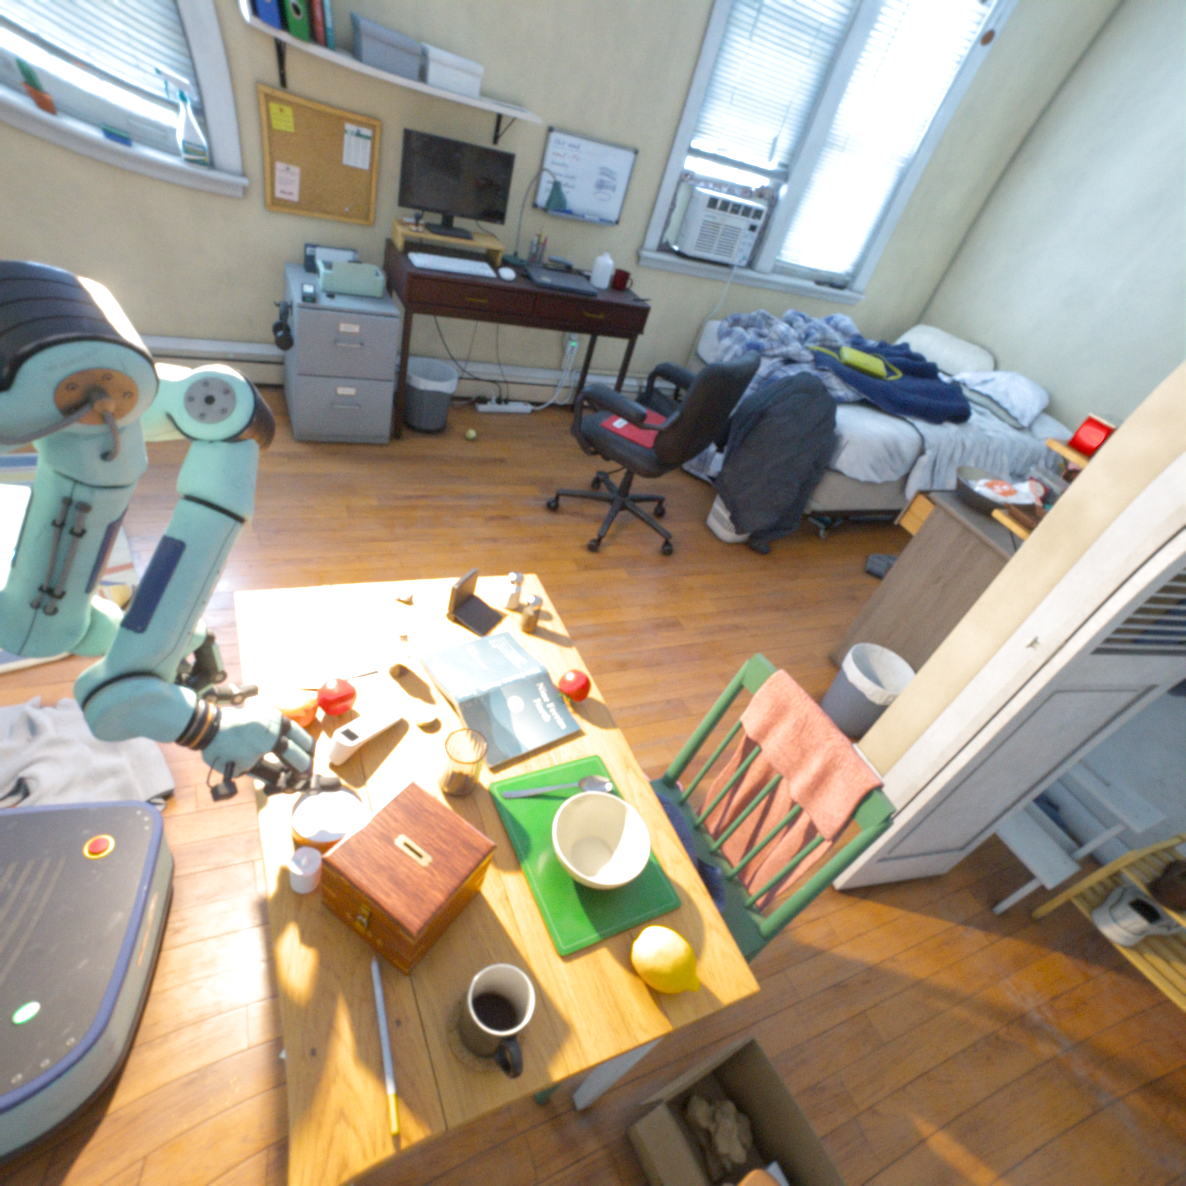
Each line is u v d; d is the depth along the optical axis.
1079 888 2.009
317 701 1.108
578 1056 0.855
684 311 4.060
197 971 1.443
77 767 1.637
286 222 2.950
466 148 2.859
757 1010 1.697
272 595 1.309
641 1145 1.382
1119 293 3.812
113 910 1.259
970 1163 1.587
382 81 2.753
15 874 1.272
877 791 1.149
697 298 4.034
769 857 1.423
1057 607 1.730
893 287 4.565
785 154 3.656
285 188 2.852
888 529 4.012
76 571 0.688
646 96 3.171
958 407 3.471
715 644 2.758
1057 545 1.736
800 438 2.988
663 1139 1.280
